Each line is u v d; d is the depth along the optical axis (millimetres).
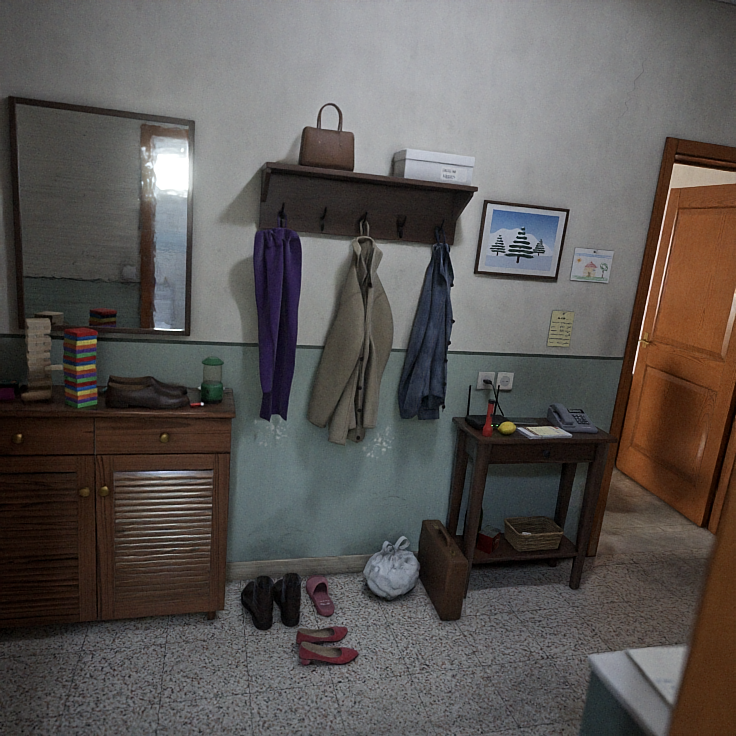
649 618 2737
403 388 2658
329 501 2765
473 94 2473
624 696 1167
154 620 2415
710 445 3653
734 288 3531
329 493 2755
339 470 2739
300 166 2176
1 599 2167
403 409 2677
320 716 2020
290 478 2687
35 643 2229
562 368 2909
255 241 2284
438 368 2553
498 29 2433
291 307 2397
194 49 2175
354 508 2808
